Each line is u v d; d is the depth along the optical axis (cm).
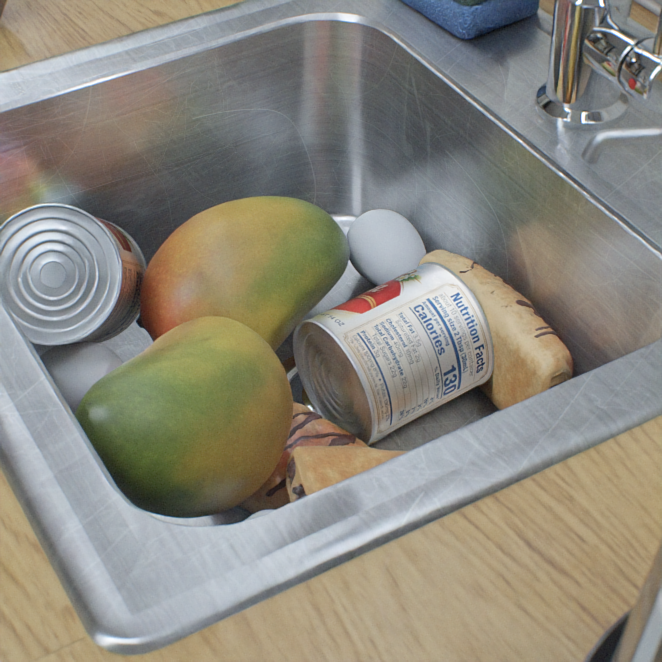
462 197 84.7
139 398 63.8
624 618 50.1
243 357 69.1
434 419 82.1
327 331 76.0
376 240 88.4
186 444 64.4
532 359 76.2
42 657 52.2
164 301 80.8
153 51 85.5
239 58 87.6
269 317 81.8
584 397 61.6
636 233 70.7
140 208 89.8
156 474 64.0
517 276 81.7
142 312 82.4
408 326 76.8
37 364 64.2
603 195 73.0
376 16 88.1
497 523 56.5
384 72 88.6
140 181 88.8
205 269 80.9
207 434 65.3
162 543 55.9
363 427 77.7
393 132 90.0
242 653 52.1
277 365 71.8
